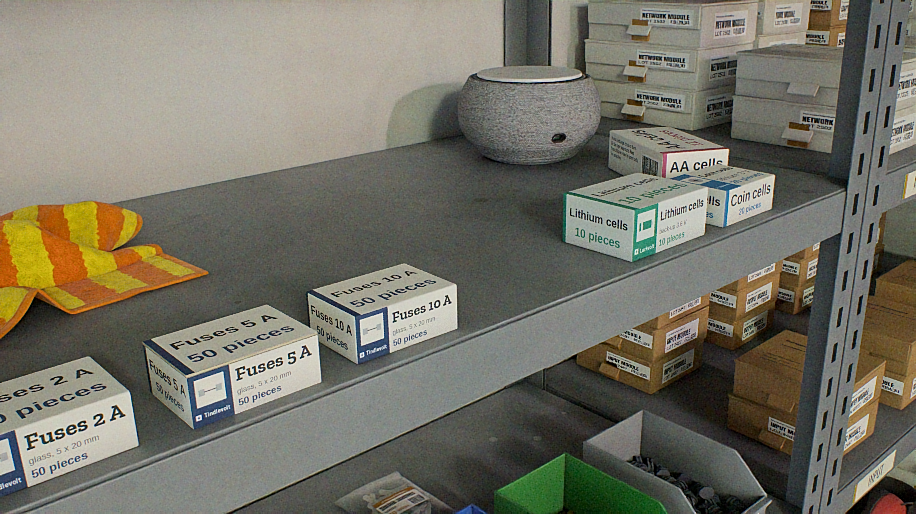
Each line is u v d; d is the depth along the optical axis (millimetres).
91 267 581
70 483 359
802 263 1409
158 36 779
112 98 765
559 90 843
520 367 530
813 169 853
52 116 734
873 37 742
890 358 1127
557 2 1111
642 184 658
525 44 1082
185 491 391
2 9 688
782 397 1028
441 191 795
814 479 896
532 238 660
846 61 790
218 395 405
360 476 1015
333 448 444
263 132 874
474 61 1040
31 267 557
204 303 547
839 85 800
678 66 1026
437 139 1017
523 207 741
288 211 741
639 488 892
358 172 869
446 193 788
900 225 1758
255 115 863
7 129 712
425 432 1107
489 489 986
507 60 1068
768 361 1059
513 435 1096
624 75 1091
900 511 1422
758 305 1332
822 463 901
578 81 858
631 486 858
